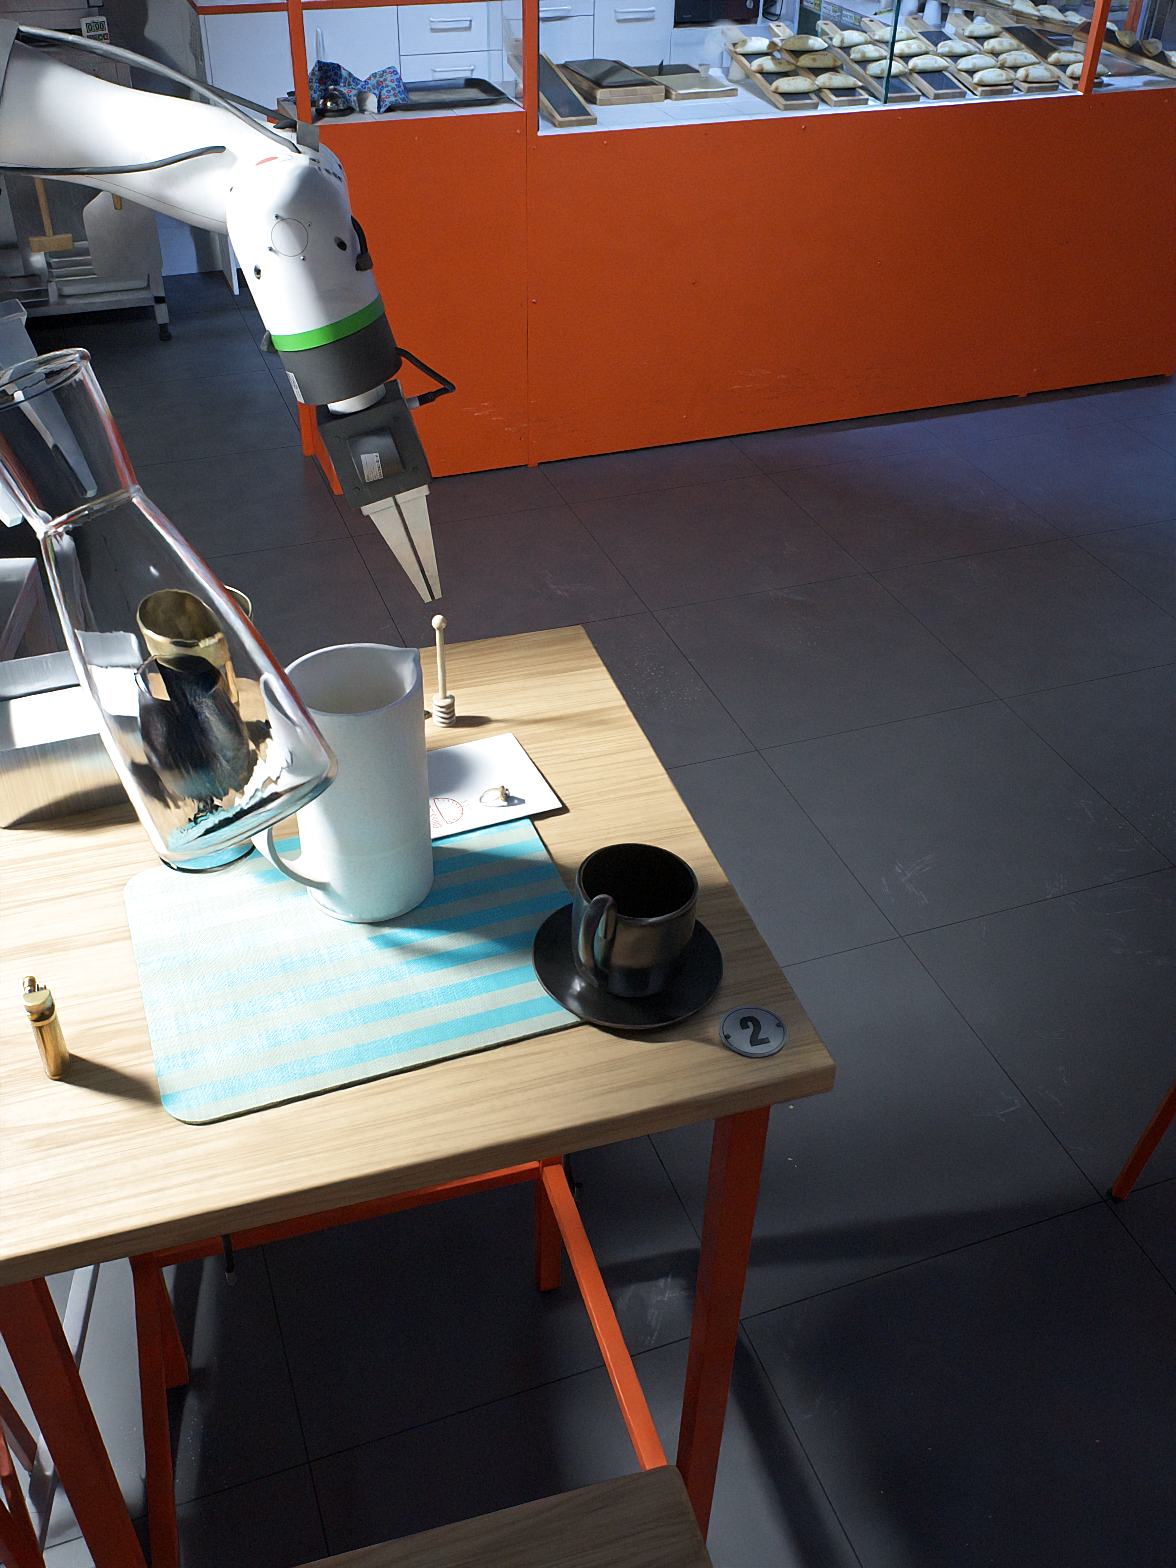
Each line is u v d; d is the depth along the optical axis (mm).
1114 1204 2152
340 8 4809
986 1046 2398
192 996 1023
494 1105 953
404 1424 1866
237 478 4043
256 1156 918
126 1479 1805
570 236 3768
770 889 2701
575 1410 1885
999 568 3693
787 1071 980
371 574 3623
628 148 3685
